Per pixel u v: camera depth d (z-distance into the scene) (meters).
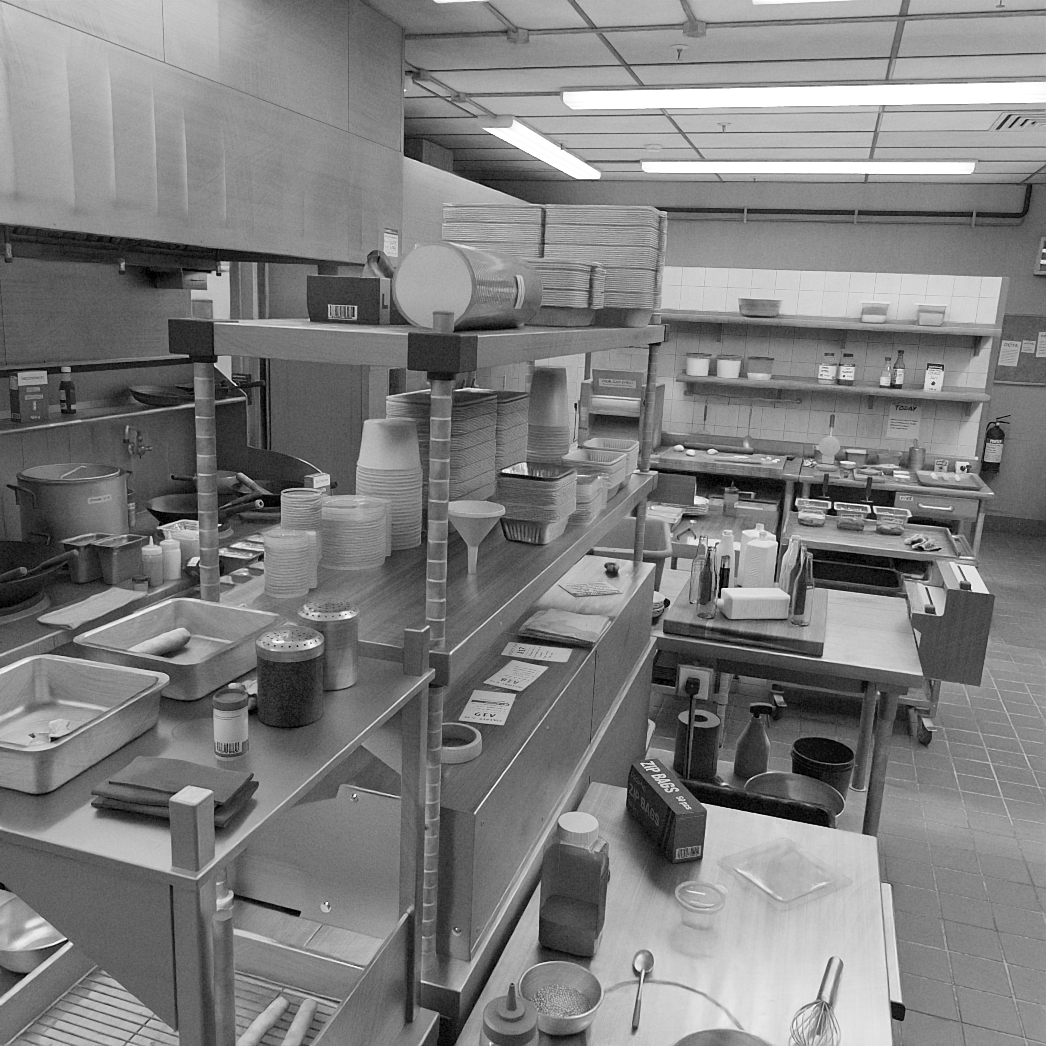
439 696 1.230
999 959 2.815
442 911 1.334
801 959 1.435
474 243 2.060
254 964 1.300
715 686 4.134
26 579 2.881
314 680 0.994
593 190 9.067
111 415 3.919
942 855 3.349
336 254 3.835
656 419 6.183
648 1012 1.313
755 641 2.649
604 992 1.347
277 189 3.388
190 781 0.827
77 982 1.257
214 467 1.273
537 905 1.536
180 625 1.225
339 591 1.425
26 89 2.321
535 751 1.555
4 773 0.836
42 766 0.827
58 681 1.015
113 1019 1.226
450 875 1.318
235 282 5.995
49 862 0.784
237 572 3.279
